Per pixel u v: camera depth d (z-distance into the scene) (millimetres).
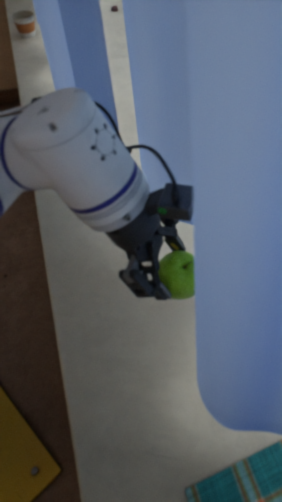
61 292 881
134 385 755
